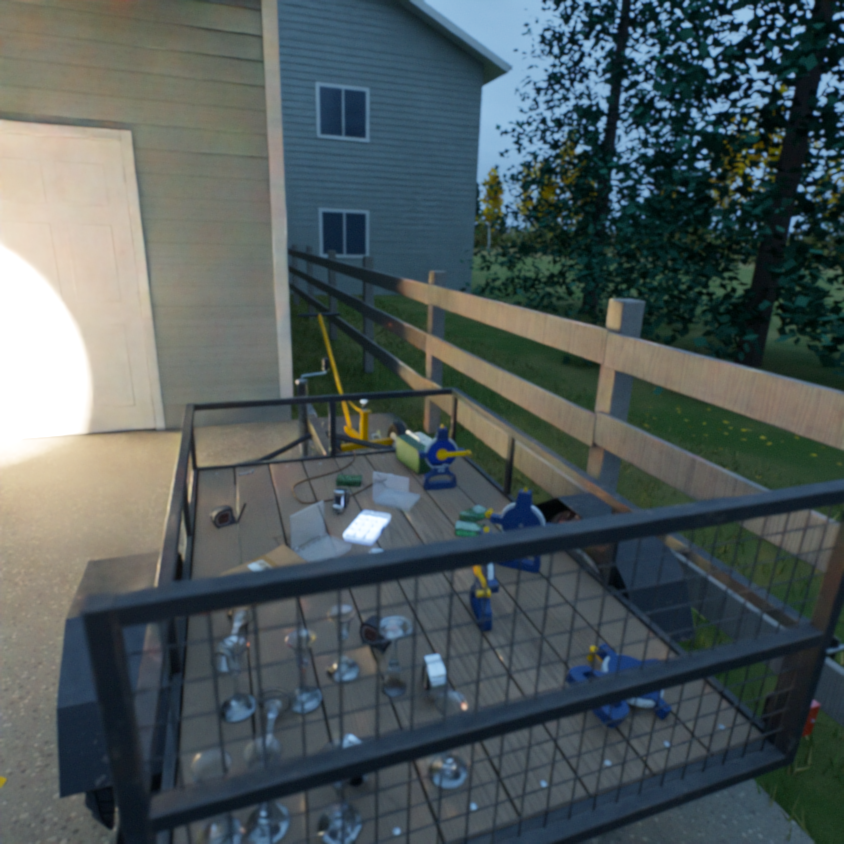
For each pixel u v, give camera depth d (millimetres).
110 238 3876
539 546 743
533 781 1081
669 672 927
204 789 707
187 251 4049
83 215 3787
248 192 4061
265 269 4262
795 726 1106
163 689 1226
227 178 3995
